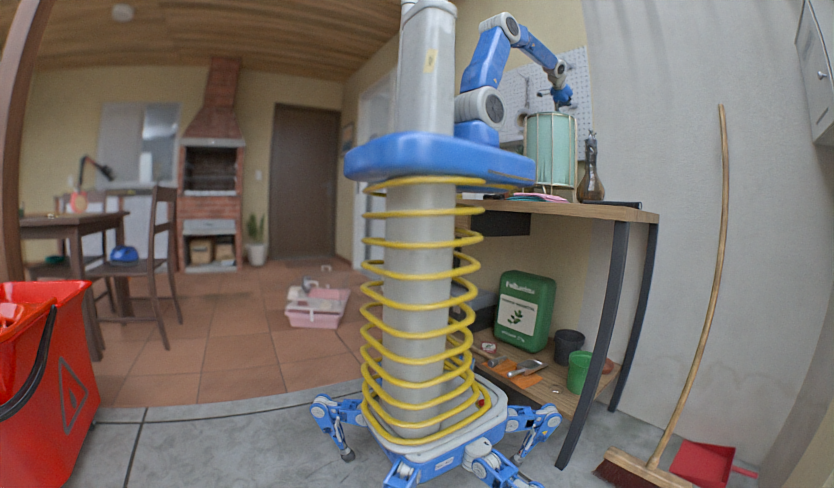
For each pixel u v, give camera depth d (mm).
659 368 808
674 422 506
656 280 857
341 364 1372
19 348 243
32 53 370
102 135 2222
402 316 569
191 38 2121
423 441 537
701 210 704
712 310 529
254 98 3261
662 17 690
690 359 706
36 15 307
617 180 992
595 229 1090
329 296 2277
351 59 3121
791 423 285
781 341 415
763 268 503
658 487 441
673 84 730
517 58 1370
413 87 541
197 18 1823
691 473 486
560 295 1241
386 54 2715
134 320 1078
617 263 612
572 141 951
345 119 3778
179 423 733
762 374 453
